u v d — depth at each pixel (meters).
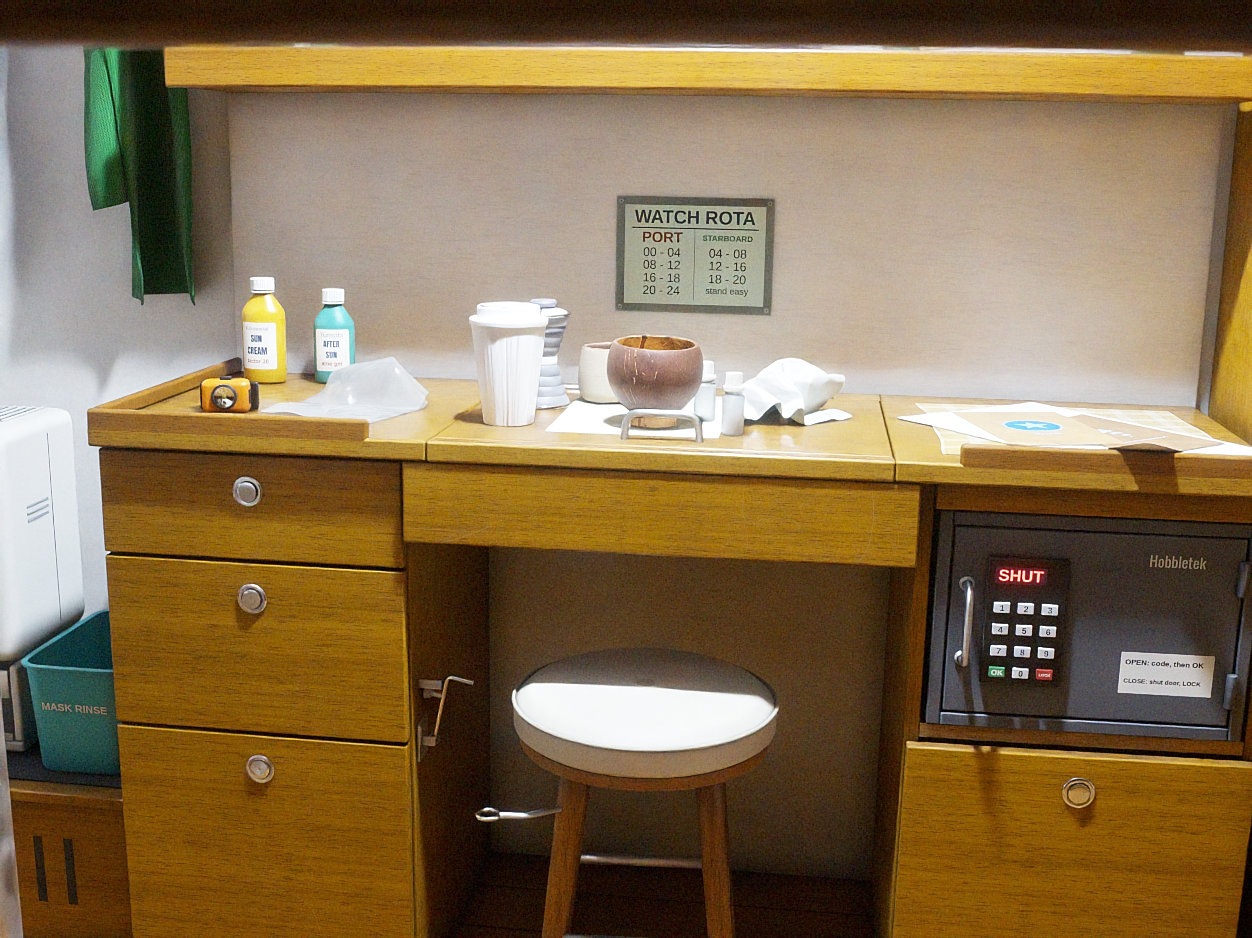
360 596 1.728
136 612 1.773
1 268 2.191
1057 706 1.654
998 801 1.674
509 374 1.734
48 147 2.140
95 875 1.933
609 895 2.144
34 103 2.128
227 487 1.721
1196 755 1.767
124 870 1.925
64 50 2.105
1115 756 1.651
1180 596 1.607
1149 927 1.682
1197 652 1.618
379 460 1.691
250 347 2.036
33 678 1.930
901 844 1.702
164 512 1.739
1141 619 1.619
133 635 1.781
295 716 1.774
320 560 1.725
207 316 2.162
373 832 1.793
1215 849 1.651
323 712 1.767
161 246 2.144
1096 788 1.655
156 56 2.044
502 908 2.101
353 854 1.804
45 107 2.127
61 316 2.194
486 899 2.126
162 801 1.825
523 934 2.031
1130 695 1.639
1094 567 1.614
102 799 1.895
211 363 2.177
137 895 1.861
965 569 1.634
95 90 1.975
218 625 1.762
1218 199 1.932
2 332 2.213
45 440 2.032
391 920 1.817
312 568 1.729
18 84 2.125
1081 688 1.645
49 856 1.937
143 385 2.200
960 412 1.887
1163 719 1.640
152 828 1.836
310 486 1.706
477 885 2.166
